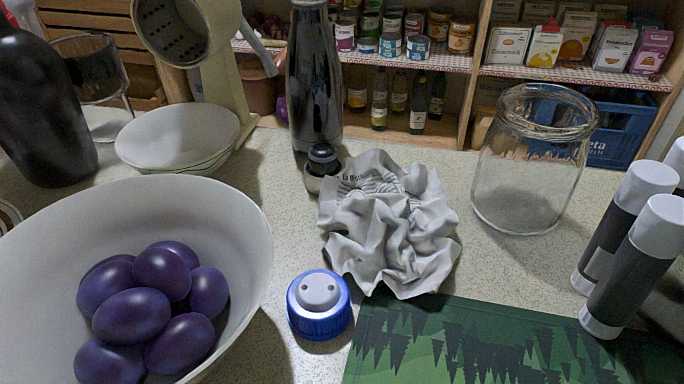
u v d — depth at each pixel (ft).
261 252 1.008
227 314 1.074
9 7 1.752
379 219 1.226
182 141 1.675
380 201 1.246
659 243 0.863
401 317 1.140
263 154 1.719
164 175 1.162
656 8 5.334
